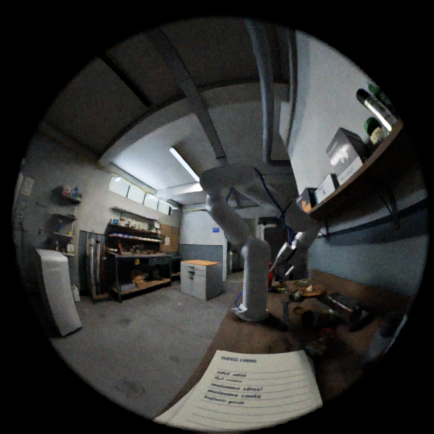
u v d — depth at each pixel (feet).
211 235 13.370
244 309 1.203
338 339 0.337
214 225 13.502
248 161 6.853
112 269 5.690
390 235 0.357
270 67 0.924
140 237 8.028
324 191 1.382
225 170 1.204
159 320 3.998
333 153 0.905
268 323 0.999
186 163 6.975
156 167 7.152
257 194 1.353
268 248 1.283
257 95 2.167
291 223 1.155
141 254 7.094
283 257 1.459
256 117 3.678
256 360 0.441
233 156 6.480
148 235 9.625
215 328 4.016
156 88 1.989
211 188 1.253
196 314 5.178
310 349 0.376
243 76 1.847
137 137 3.537
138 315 3.858
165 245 11.697
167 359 1.802
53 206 1.745
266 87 1.571
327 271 1.788
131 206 7.821
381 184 0.390
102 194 5.213
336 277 1.373
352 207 1.116
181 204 14.934
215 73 1.775
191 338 3.170
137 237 7.732
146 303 5.314
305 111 1.590
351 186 0.683
